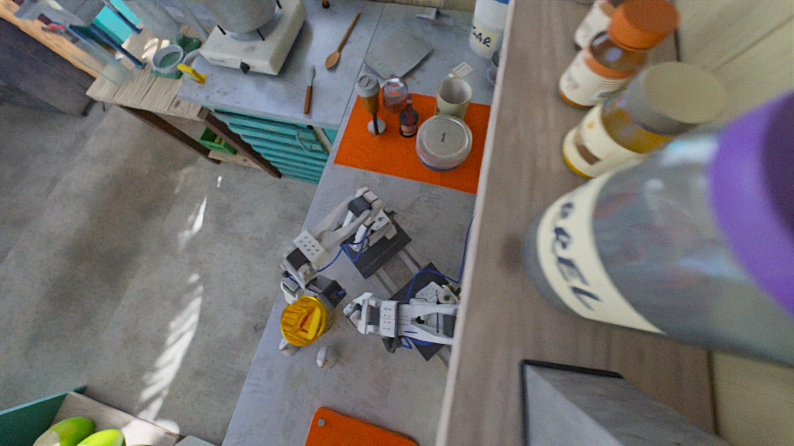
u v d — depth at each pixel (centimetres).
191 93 94.2
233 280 160.3
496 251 27.4
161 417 139.2
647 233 19.4
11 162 202.7
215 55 90.1
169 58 118.3
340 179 78.7
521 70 34.7
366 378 61.3
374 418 58.7
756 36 25.7
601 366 23.5
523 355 24.2
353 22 98.5
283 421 59.7
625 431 14.5
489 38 81.9
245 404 61.3
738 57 26.7
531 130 31.7
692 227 19.7
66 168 197.1
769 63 23.9
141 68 119.0
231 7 78.2
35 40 176.1
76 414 134.7
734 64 26.9
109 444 121.3
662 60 33.6
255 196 177.9
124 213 181.0
